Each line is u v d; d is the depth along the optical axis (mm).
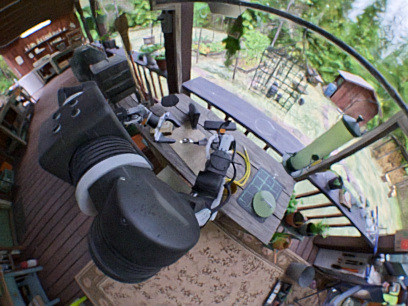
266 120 765
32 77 1544
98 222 71
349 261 473
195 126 630
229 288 743
